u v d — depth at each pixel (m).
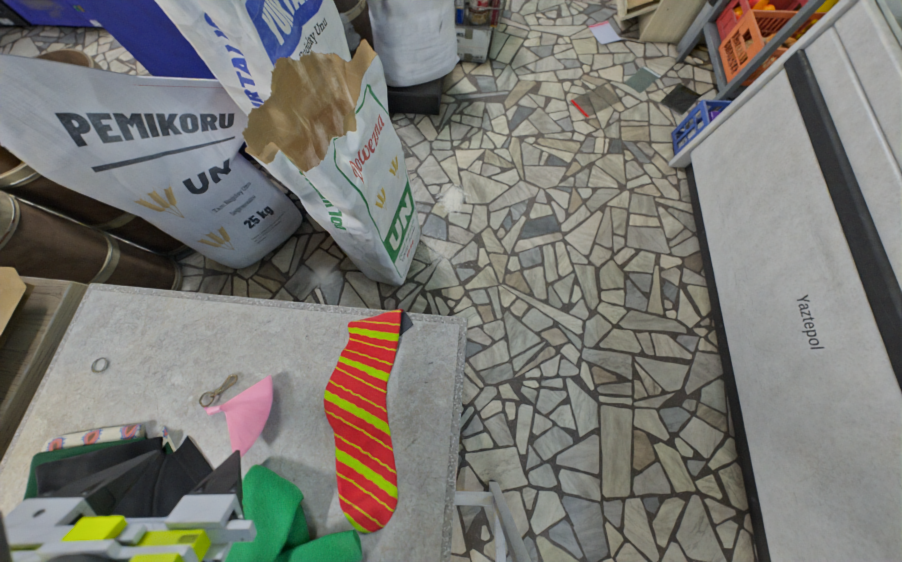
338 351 0.375
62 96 0.647
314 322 0.388
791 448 0.837
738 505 0.994
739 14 1.351
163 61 1.015
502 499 0.876
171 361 0.376
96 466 0.312
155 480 0.325
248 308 0.396
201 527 0.218
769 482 0.885
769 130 0.979
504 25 1.768
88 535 0.193
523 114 1.549
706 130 1.218
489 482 1.008
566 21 1.766
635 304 1.218
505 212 1.368
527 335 1.188
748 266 1.009
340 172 0.569
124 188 0.787
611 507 1.001
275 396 0.360
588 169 1.431
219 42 0.609
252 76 0.652
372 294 1.258
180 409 0.358
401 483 0.328
